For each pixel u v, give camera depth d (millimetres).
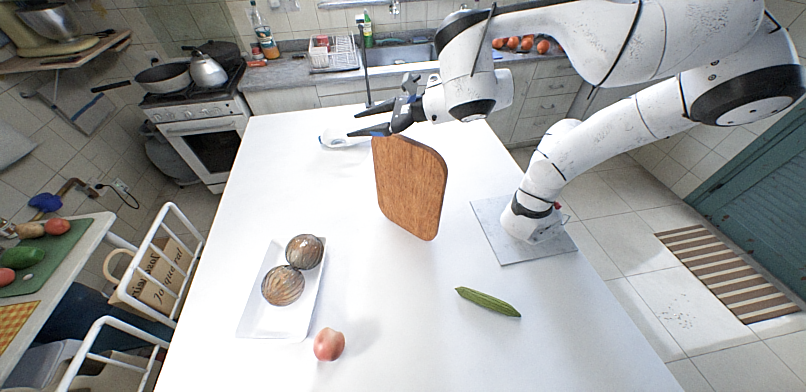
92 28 1679
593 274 839
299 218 1016
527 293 804
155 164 2053
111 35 1605
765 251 1651
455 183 1122
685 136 1971
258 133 1401
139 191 2041
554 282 824
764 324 1453
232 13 1748
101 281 1673
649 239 1825
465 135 1348
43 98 1485
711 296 1560
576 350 700
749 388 1268
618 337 718
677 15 335
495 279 835
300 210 1042
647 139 541
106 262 942
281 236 881
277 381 669
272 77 1665
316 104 1783
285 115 1515
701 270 1663
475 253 898
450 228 969
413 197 802
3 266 896
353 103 1825
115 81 1916
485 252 900
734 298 1545
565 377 661
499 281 831
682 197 2048
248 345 726
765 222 1639
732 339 1408
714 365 1333
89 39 1460
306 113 1525
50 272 919
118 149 1920
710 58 354
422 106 585
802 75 340
